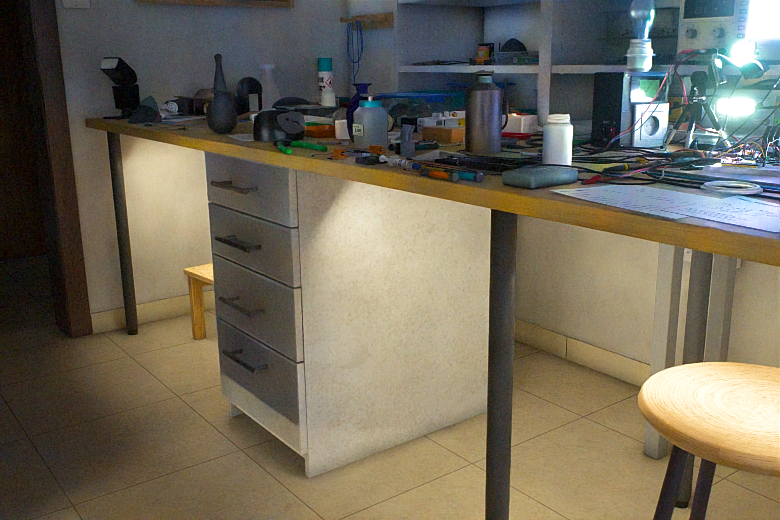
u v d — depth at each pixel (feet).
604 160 4.416
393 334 6.077
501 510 4.175
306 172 5.326
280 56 9.804
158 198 9.202
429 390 6.429
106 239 8.925
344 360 5.834
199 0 8.974
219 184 5.830
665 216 2.899
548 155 4.183
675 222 2.823
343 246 5.630
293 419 5.775
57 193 8.483
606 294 7.563
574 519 5.286
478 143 4.857
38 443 6.440
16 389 7.515
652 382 3.612
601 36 6.393
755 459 2.950
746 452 2.969
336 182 5.489
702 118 5.058
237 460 6.125
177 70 9.048
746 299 6.412
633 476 5.817
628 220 2.983
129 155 8.901
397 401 6.237
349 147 5.332
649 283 7.146
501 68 6.533
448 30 7.927
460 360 6.582
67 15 8.229
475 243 6.426
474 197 3.658
